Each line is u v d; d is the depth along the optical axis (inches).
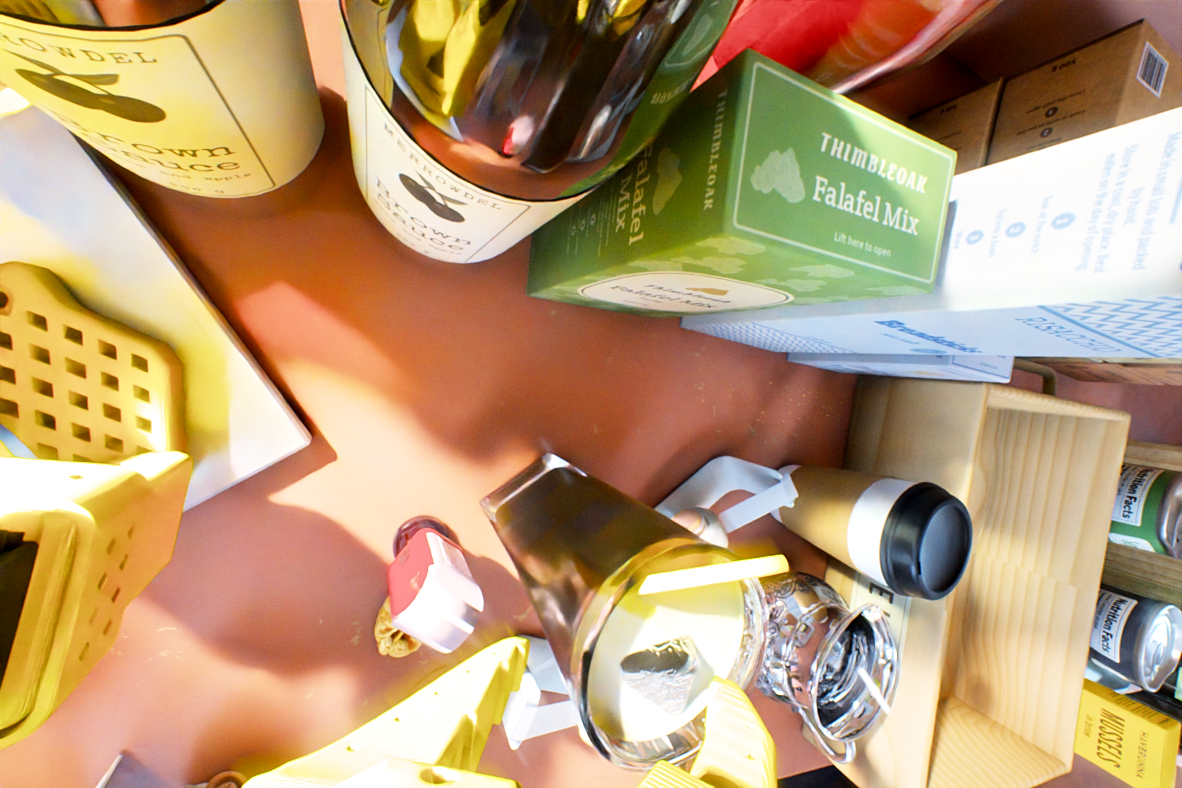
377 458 9.15
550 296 9.66
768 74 4.48
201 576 8.18
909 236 5.59
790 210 4.78
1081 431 16.03
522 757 11.14
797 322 8.70
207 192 6.48
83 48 3.46
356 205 8.59
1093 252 5.20
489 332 9.82
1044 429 16.84
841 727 11.67
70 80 3.85
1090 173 5.34
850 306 7.63
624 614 5.63
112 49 3.51
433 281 9.26
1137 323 5.58
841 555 11.27
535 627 10.95
